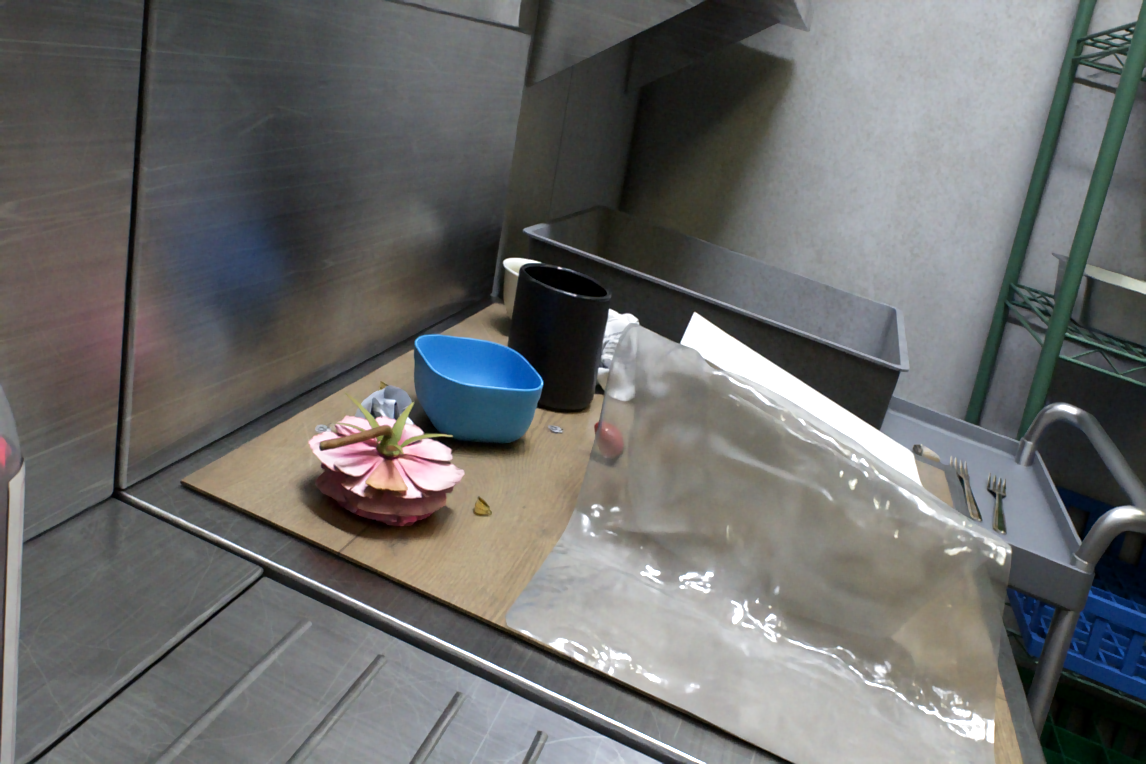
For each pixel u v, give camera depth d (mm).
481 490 691
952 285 1880
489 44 979
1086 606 1426
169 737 419
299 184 685
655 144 1999
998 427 1901
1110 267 1795
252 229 640
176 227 564
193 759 412
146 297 552
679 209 2008
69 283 492
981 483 1295
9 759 331
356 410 757
